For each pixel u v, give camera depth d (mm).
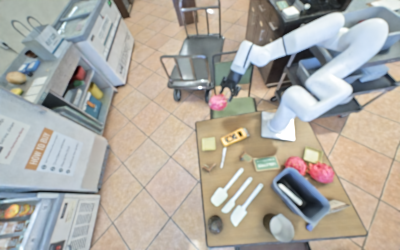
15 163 952
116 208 1537
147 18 3446
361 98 1660
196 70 1905
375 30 475
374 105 1598
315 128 1586
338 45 608
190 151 1700
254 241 676
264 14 1567
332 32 541
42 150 1111
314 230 659
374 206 1206
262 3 1581
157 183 1589
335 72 561
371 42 488
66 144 1297
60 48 1545
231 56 2347
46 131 1158
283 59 1522
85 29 1725
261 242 670
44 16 1952
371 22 479
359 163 1366
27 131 1040
